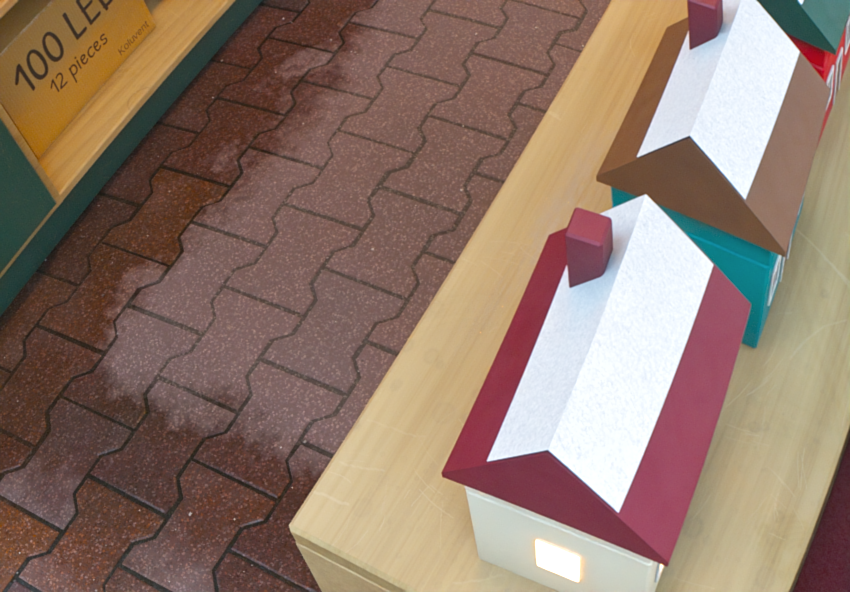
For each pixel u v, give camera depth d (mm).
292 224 1834
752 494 404
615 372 325
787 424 407
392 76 1892
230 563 1631
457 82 1833
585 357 322
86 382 1860
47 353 1919
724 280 345
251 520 1646
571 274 347
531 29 1822
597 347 323
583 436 320
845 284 416
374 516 468
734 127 344
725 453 415
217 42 2071
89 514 1755
